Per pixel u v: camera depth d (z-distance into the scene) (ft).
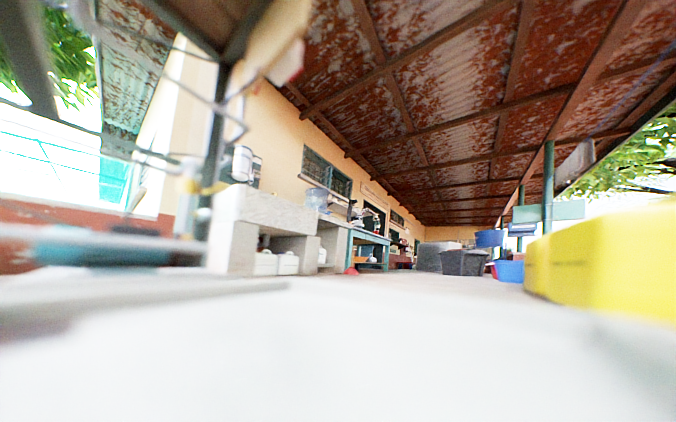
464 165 8.387
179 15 1.881
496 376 0.398
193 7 1.841
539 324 0.629
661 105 4.433
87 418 0.262
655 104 4.584
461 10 3.314
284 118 5.664
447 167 8.666
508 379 0.389
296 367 0.406
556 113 5.195
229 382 0.349
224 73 2.359
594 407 0.317
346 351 0.488
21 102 1.307
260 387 0.338
